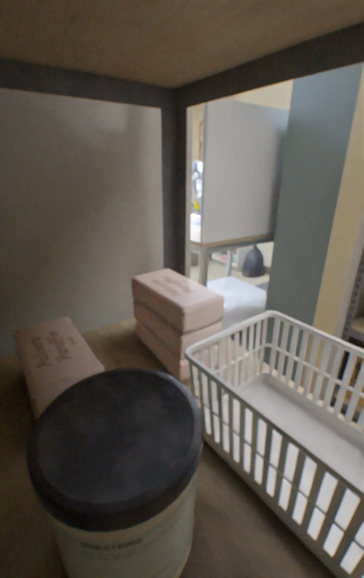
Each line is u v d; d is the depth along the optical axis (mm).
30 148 478
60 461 185
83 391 243
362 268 1375
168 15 272
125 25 292
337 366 349
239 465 297
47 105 473
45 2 248
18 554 244
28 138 472
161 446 196
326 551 230
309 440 346
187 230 722
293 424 368
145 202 631
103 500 163
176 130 560
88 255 594
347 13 259
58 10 262
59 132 495
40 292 561
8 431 359
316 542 234
